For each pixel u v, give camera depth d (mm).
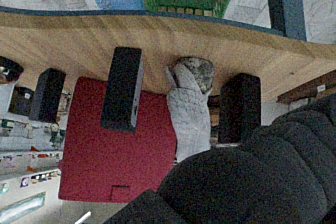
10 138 1867
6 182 1755
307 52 191
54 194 2851
